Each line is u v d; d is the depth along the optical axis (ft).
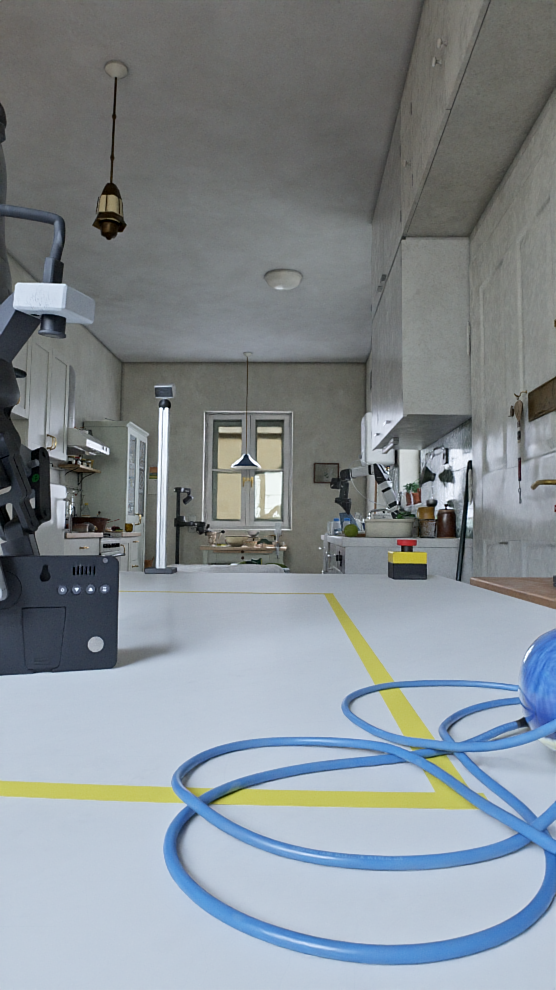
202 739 0.926
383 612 2.432
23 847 0.596
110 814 0.673
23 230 14.039
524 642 1.774
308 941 0.445
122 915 0.492
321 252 15.125
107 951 0.447
